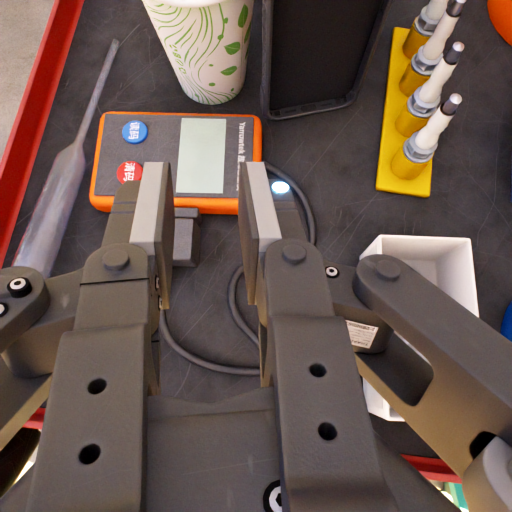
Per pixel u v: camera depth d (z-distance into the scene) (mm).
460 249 260
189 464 55
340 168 318
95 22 353
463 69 346
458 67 346
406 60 340
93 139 321
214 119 301
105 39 348
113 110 329
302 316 70
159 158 292
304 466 50
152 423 59
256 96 335
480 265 298
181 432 58
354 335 89
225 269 294
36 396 81
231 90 321
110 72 339
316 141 324
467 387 69
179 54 274
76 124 325
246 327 278
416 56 306
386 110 327
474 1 366
